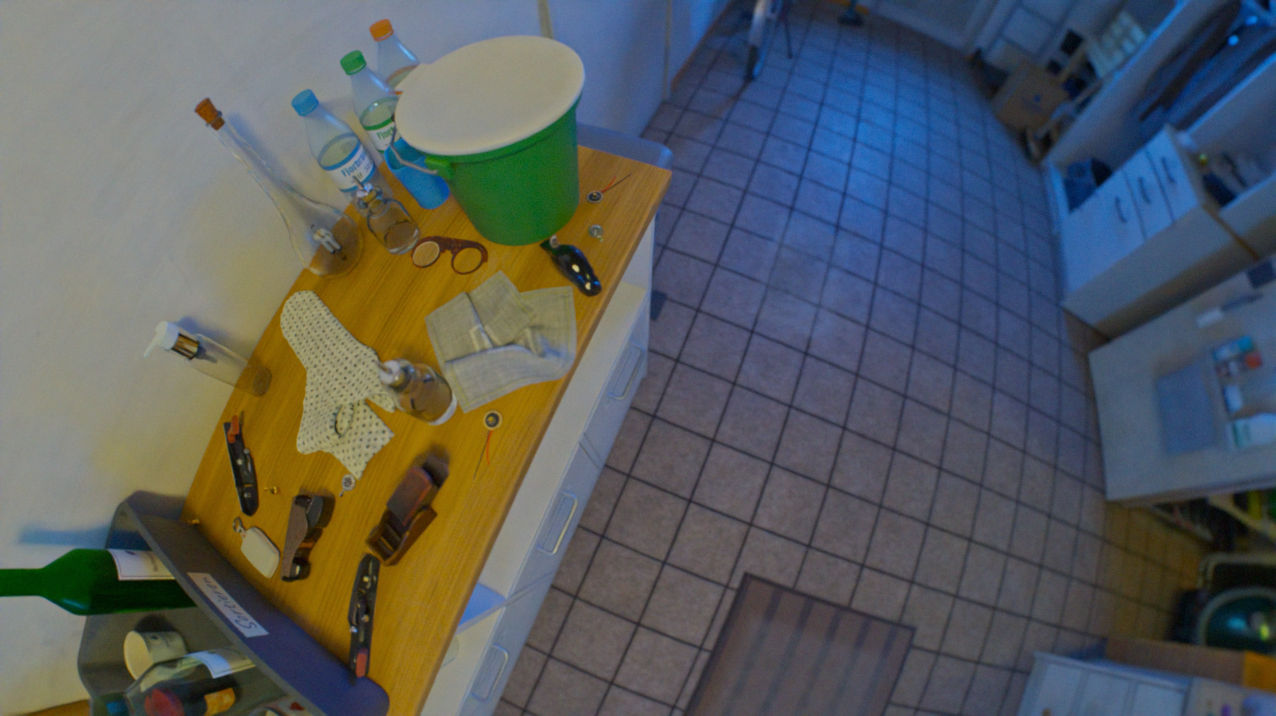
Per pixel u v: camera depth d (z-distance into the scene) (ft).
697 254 5.205
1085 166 4.757
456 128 1.201
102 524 1.001
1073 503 4.078
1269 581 2.427
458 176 1.345
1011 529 4.043
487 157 1.213
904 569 3.986
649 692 3.680
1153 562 3.665
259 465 1.491
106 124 0.688
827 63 6.661
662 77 5.659
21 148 0.472
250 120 1.216
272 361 1.644
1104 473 4.171
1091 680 2.546
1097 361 4.521
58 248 0.678
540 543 2.652
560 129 1.324
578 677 3.733
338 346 1.616
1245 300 2.087
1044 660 3.300
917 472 4.319
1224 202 2.299
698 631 3.874
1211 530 3.278
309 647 1.186
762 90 6.295
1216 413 2.483
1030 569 3.864
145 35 0.665
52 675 0.708
